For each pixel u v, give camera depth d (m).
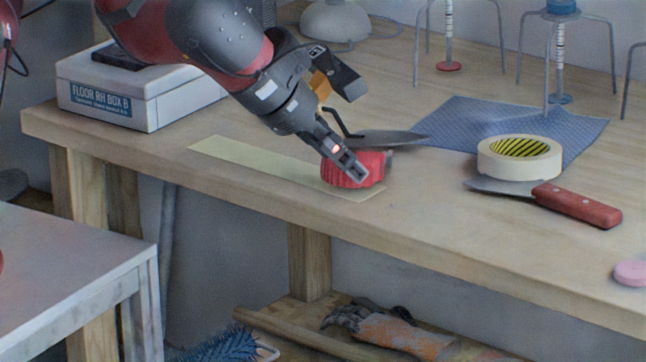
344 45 3.048
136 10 2.398
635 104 2.782
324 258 3.397
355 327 3.252
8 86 3.886
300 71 2.403
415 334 3.228
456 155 2.630
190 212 3.647
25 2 3.763
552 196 2.450
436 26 3.100
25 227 2.686
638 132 2.686
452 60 2.971
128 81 2.719
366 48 3.032
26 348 2.436
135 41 2.398
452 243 2.378
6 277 2.544
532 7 2.962
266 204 2.549
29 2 3.755
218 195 2.605
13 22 2.472
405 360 3.194
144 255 2.608
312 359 3.206
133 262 2.590
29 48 3.802
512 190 2.490
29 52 3.806
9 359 2.412
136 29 2.392
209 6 2.313
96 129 2.754
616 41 2.881
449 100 2.816
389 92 2.854
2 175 3.984
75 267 2.565
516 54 2.987
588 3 2.891
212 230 3.623
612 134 2.682
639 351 3.048
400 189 2.531
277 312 3.364
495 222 2.430
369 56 2.998
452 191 2.521
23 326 2.419
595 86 2.852
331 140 2.421
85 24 3.667
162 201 3.375
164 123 2.749
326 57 2.475
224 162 2.631
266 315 3.298
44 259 2.590
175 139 2.712
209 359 3.089
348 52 3.018
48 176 3.898
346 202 2.499
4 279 2.539
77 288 2.508
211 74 2.366
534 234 2.394
